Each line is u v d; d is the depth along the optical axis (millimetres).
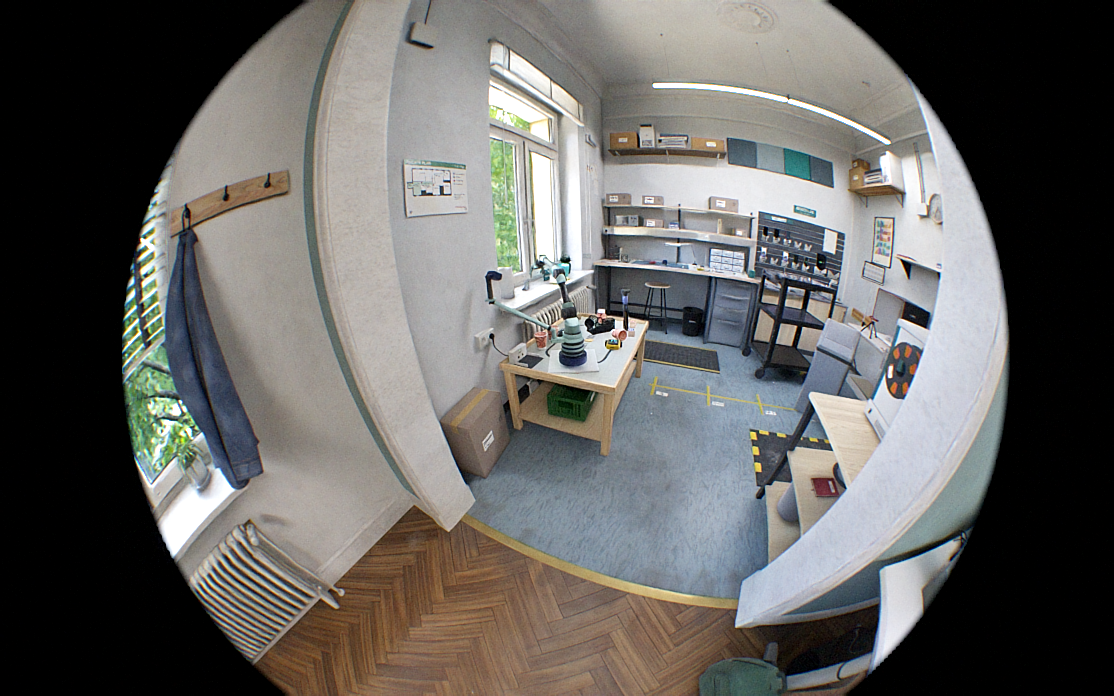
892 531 162
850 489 382
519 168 1954
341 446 862
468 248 1418
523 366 1650
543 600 829
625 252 3605
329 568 666
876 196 1259
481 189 1379
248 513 372
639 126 2471
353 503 894
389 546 975
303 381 695
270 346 552
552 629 700
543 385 2156
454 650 554
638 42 1344
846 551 279
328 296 594
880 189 1050
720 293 2757
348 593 646
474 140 1194
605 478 1467
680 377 2423
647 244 3424
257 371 506
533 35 1137
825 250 2264
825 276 2403
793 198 2225
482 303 1630
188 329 178
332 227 500
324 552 678
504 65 1063
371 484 1004
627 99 2496
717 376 2396
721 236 2746
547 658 572
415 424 916
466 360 1584
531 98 1789
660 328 3566
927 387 180
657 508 1244
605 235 3611
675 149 2447
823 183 1870
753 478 1300
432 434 1003
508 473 1518
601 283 3769
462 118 1052
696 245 3140
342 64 235
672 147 2478
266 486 492
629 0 693
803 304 2254
